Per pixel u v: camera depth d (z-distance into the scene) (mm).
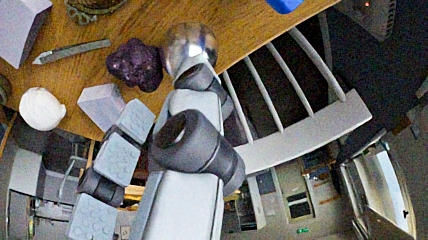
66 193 2784
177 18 141
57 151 1816
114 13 117
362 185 1406
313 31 900
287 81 1367
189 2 128
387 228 603
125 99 230
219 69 215
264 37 177
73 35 118
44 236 1840
